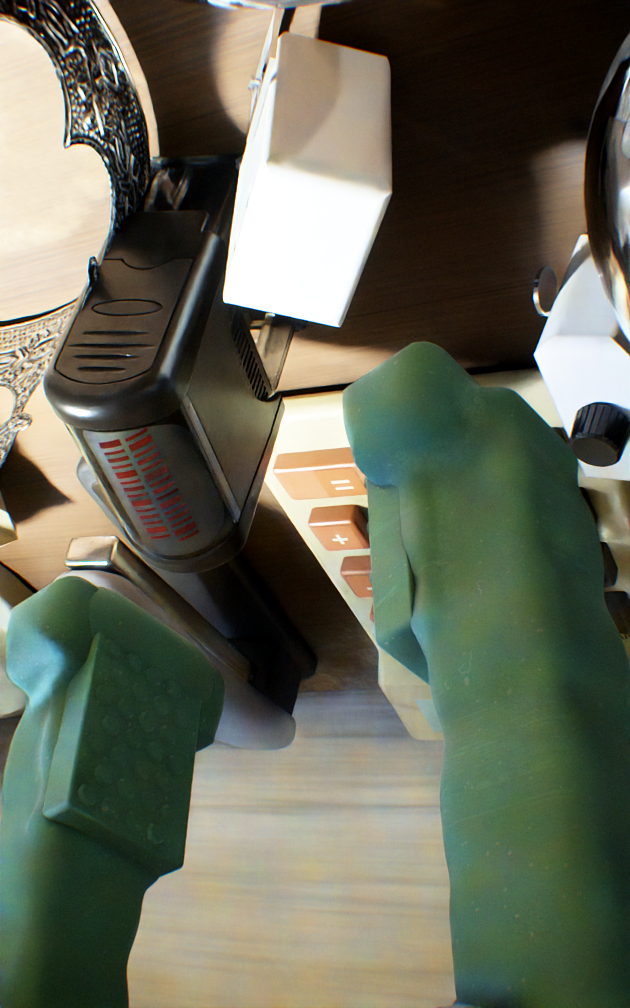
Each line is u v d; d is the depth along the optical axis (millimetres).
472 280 330
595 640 134
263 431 325
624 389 288
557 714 121
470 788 122
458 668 133
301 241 252
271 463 393
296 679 513
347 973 484
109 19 286
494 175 300
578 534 148
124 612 191
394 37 274
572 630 131
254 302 264
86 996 158
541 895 108
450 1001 457
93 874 169
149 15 283
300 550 458
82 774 171
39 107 313
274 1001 490
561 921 105
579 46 265
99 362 274
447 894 485
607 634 138
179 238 293
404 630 141
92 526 477
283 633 496
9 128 321
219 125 306
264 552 464
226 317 298
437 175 304
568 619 131
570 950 103
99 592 191
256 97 282
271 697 493
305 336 363
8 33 295
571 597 135
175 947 527
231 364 302
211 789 571
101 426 271
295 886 519
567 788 115
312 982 488
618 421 293
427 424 153
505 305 335
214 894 535
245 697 466
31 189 338
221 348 296
